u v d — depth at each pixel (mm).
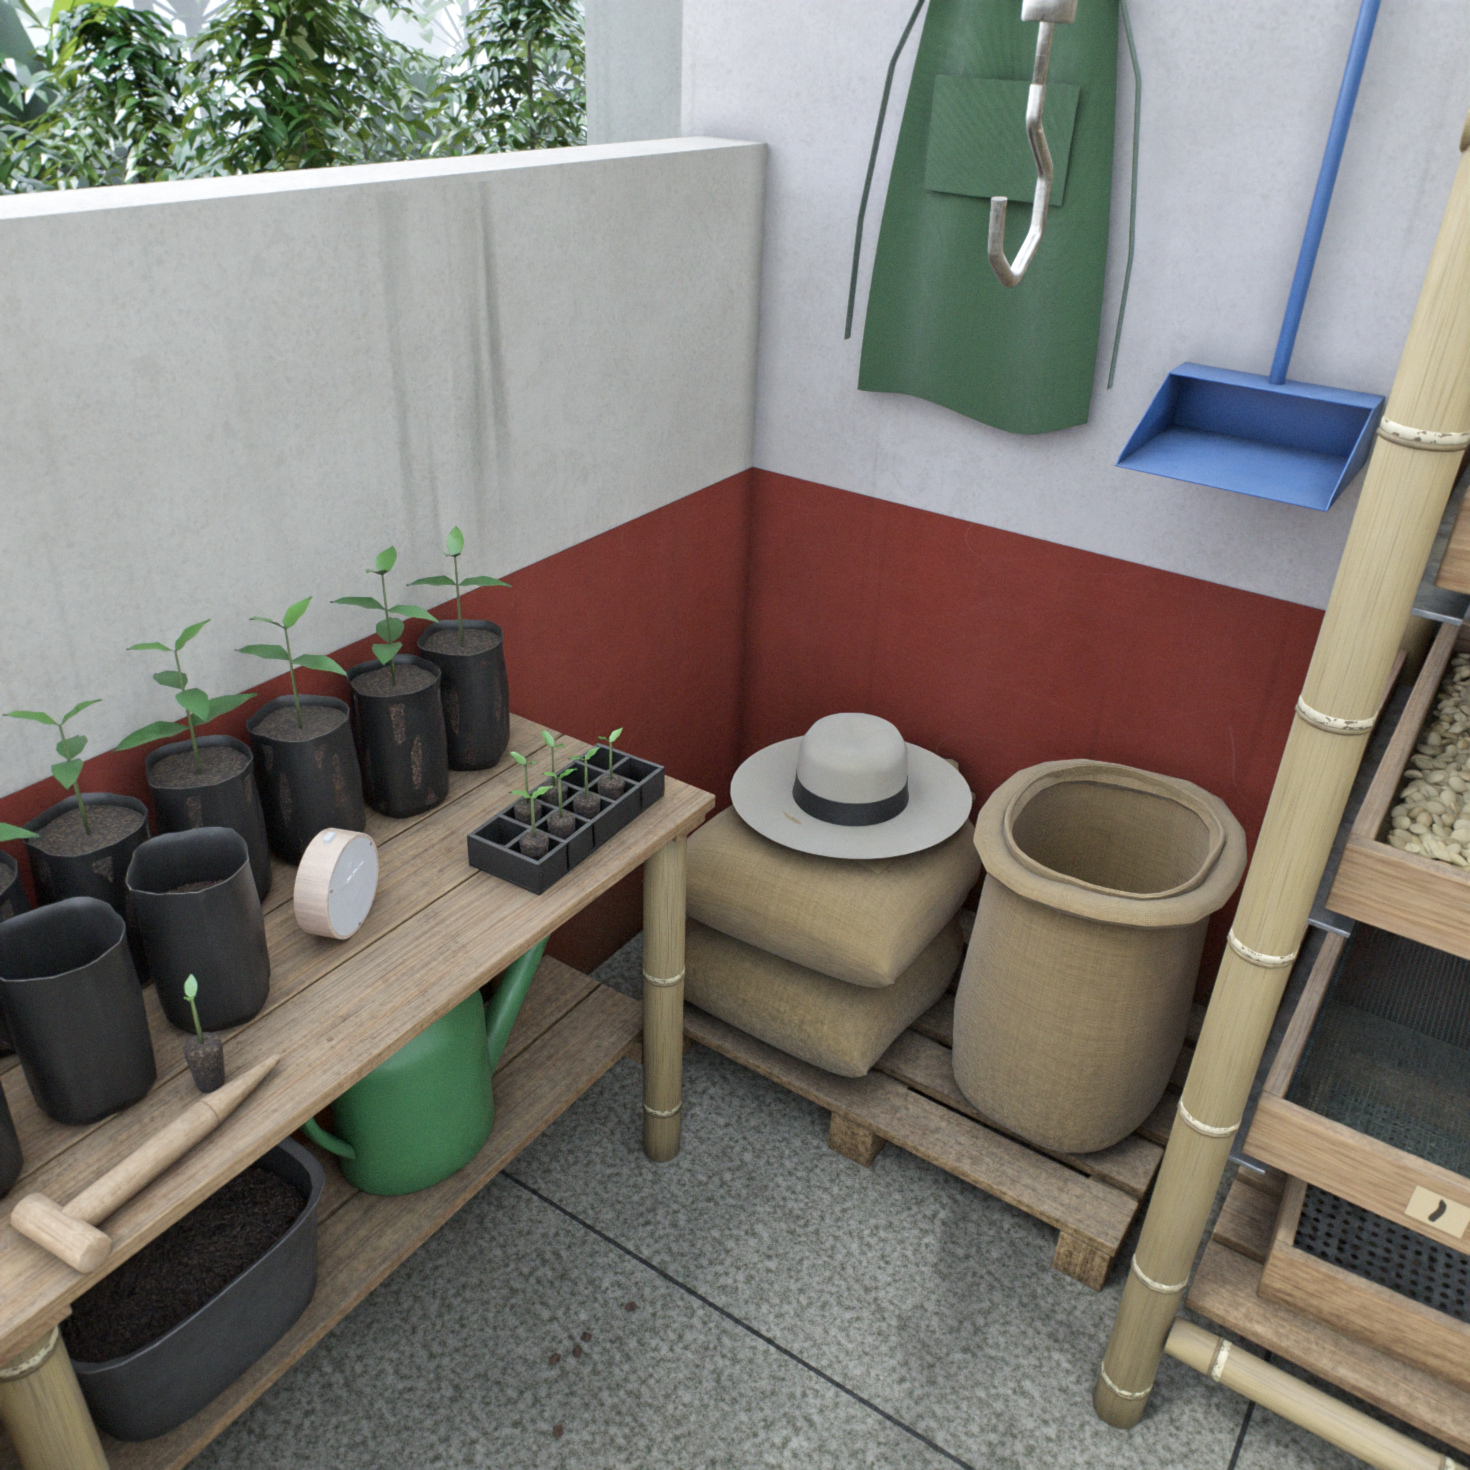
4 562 1120
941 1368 1582
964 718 2091
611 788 1482
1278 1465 1492
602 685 1955
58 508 1146
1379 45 1419
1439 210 1449
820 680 2230
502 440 1603
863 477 2018
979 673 2041
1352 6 1419
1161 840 1810
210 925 1114
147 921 1106
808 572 2151
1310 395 1544
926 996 1924
